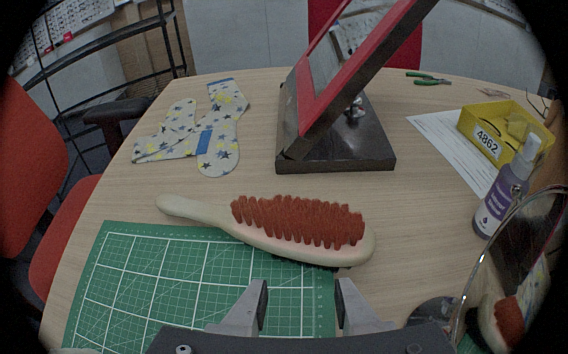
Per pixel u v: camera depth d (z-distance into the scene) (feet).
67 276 0.785
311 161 1.089
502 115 1.398
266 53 6.036
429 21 4.988
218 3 5.084
